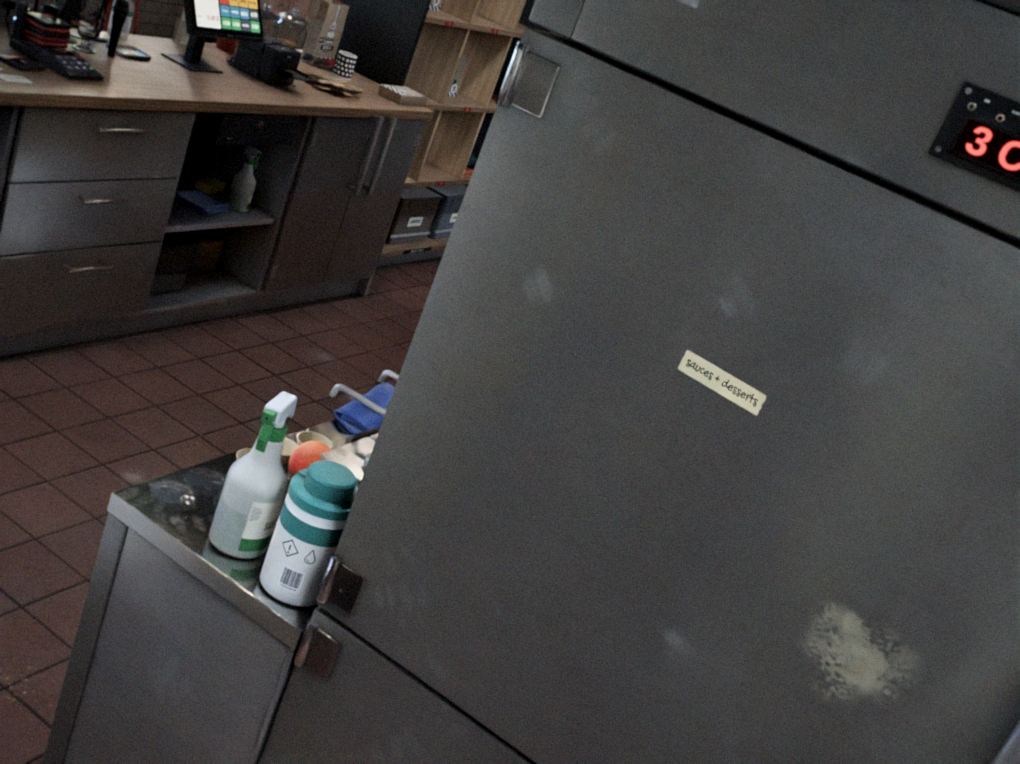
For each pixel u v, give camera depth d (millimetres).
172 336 4353
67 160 3527
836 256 1148
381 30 5148
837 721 1236
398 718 1534
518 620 1412
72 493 3265
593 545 1342
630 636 1340
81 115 3485
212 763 1725
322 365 4590
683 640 1308
